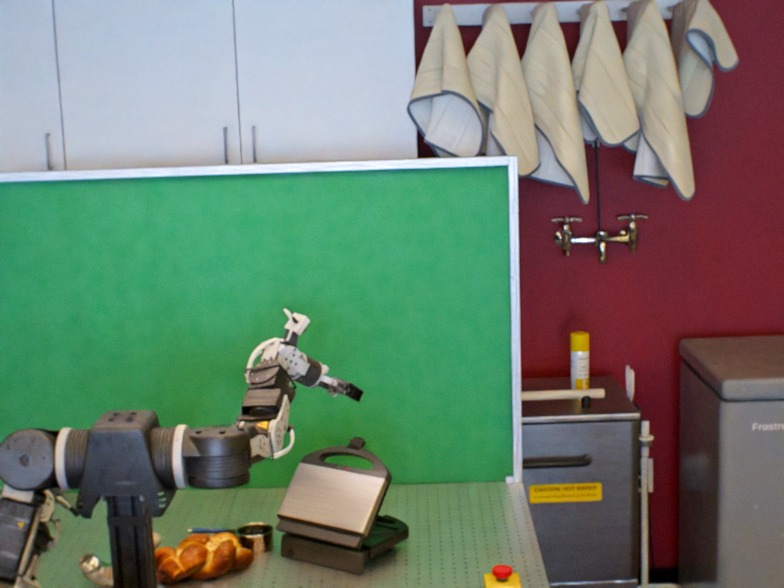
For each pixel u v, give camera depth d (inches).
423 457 130.04
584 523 143.29
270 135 145.18
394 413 129.26
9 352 128.53
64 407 129.45
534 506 142.82
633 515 143.31
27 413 129.71
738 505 141.86
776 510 142.05
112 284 127.06
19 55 143.05
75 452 82.85
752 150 159.49
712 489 145.00
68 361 128.66
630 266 161.89
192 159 145.51
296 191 125.23
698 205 160.63
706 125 158.82
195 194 125.35
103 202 125.57
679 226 161.07
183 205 125.51
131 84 143.86
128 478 82.47
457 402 128.99
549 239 161.08
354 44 143.50
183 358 128.25
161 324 127.79
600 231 156.33
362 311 127.44
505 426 129.31
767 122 158.89
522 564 109.52
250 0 142.42
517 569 108.52
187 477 84.30
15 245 126.45
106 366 128.56
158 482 82.58
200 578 108.19
